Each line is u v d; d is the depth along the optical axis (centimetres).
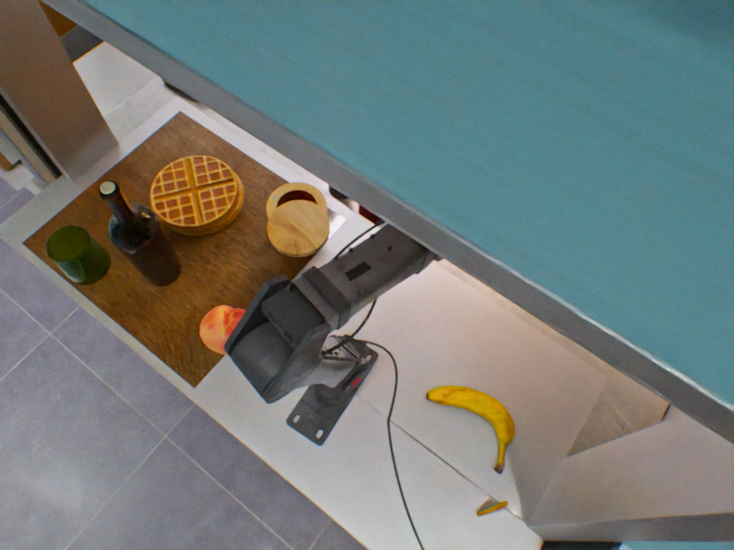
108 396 187.4
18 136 104.6
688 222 23.7
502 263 35.0
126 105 135.0
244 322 56.8
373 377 95.4
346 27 28.2
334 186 41.2
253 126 42.3
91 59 202.8
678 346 30.3
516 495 86.9
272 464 88.6
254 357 56.7
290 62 33.6
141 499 172.7
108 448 179.6
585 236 28.5
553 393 94.5
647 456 59.4
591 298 32.1
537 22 21.2
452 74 26.0
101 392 188.0
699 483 46.2
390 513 85.5
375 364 96.5
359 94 31.7
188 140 118.6
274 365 56.1
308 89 34.6
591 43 20.5
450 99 27.3
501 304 111.8
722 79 18.5
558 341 108.4
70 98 101.7
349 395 92.1
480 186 30.9
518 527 84.8
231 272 104.1
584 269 30.5
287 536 168.5
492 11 22.1
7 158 225.1
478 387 94.8
